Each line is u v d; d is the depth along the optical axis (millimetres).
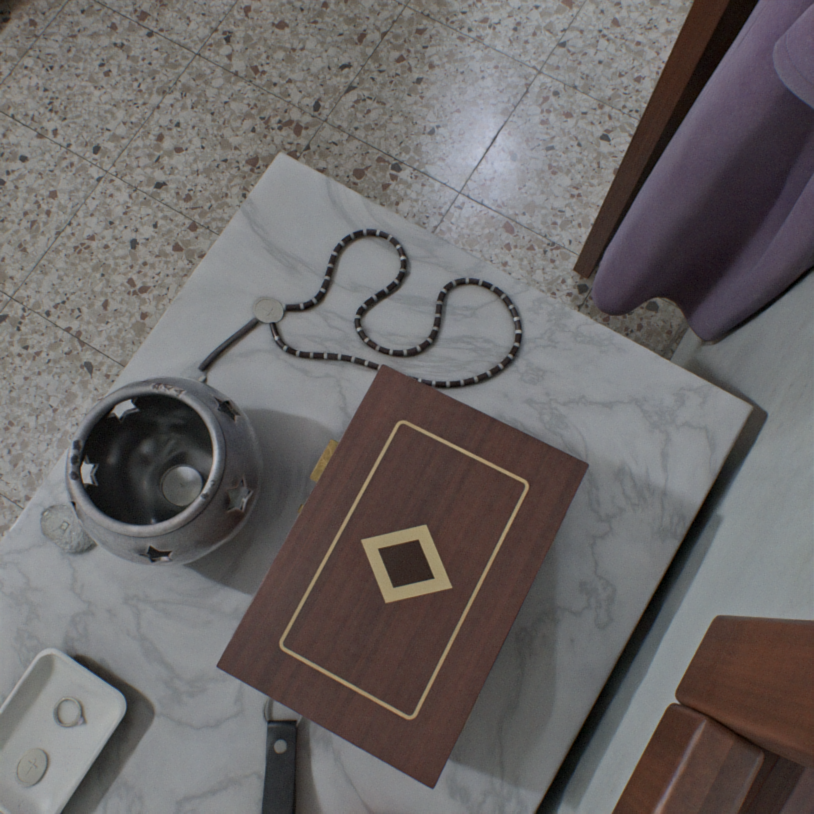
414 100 1594
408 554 473
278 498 591
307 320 622
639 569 568
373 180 1557
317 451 598
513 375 605
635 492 581
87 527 507
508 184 1543
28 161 1597
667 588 601
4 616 579
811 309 665
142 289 1523
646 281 902
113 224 1557
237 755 550
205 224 1549
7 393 1486
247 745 552
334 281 629
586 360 606
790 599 389
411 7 1645
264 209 646
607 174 1540
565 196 1533
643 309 1474
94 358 1495
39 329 1513
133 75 1634
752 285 795
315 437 600
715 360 957
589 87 1585
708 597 503
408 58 1617
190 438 594
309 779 545
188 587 578
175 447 595
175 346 622
